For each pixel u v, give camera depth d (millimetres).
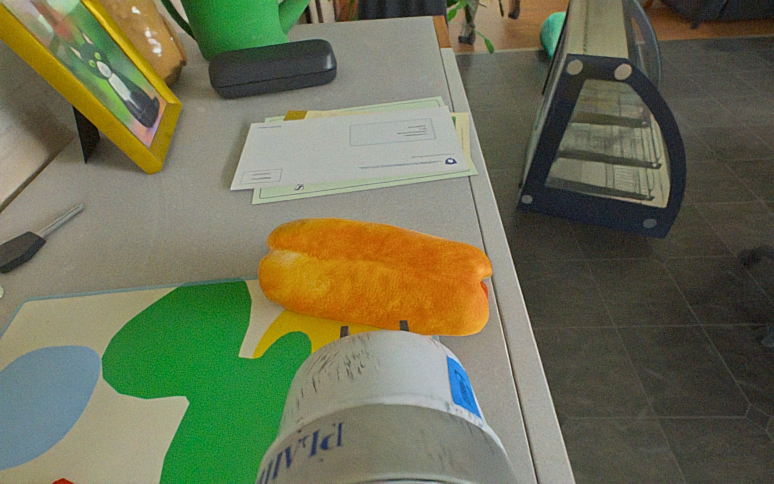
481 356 217
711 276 1206
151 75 393
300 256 211
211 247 288
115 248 293
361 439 81
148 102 380
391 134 368
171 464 186
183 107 440
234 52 438
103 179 355
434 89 430
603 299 1176
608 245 1316
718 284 1185
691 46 2295
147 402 208
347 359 128
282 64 421
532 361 213
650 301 1161
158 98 401
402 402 91
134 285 268
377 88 441
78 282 273
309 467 79
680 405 959
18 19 251
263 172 341
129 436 196
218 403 205
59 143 408
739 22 2482
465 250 200
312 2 1714
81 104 294
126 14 398
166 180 348
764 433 906
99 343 234
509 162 1659
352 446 80
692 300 1154
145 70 387
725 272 1213
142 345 231
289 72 428
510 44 2482
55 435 199
